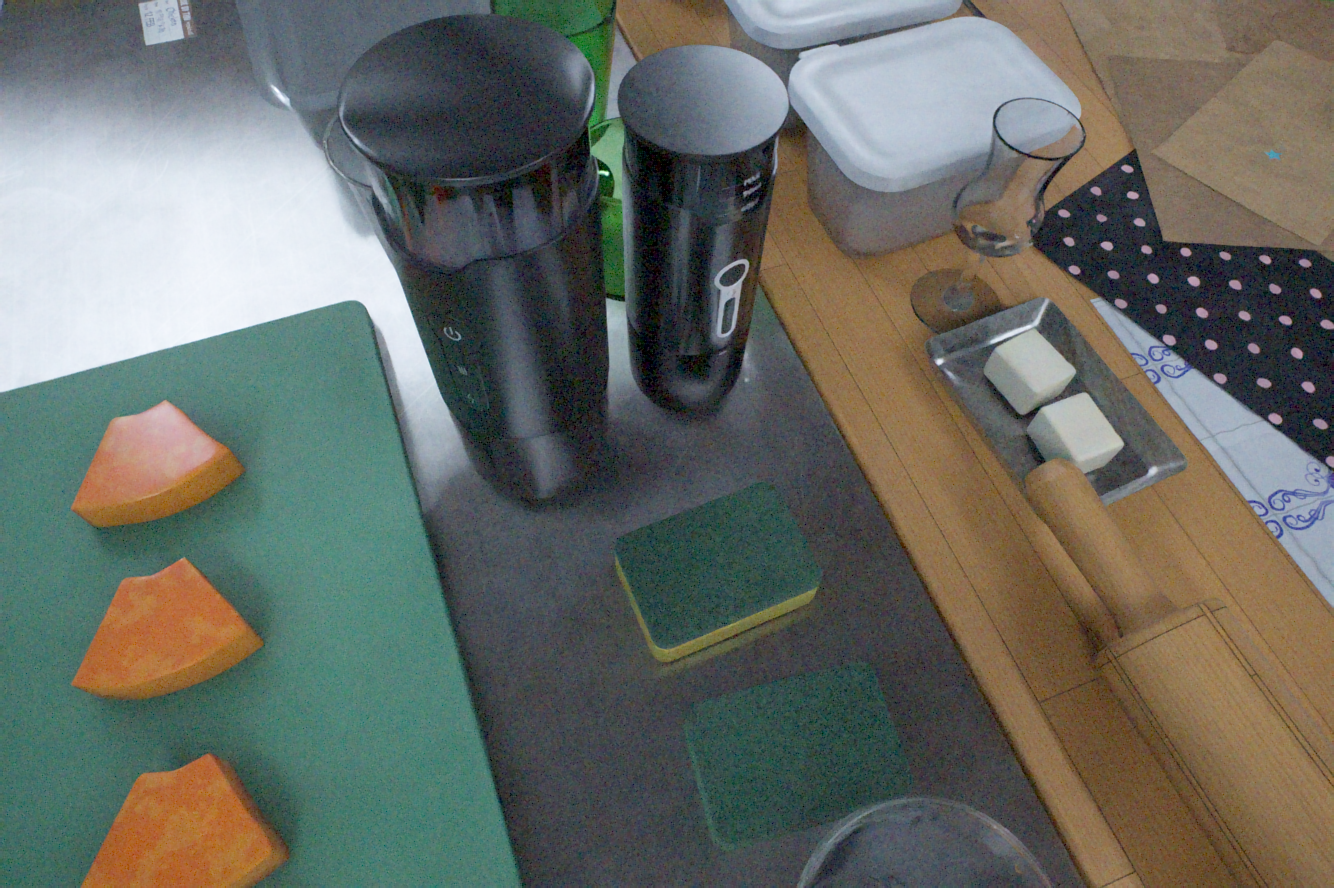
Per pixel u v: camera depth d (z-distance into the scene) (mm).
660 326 460
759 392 548
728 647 463
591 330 393
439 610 453
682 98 373
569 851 409
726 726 410
